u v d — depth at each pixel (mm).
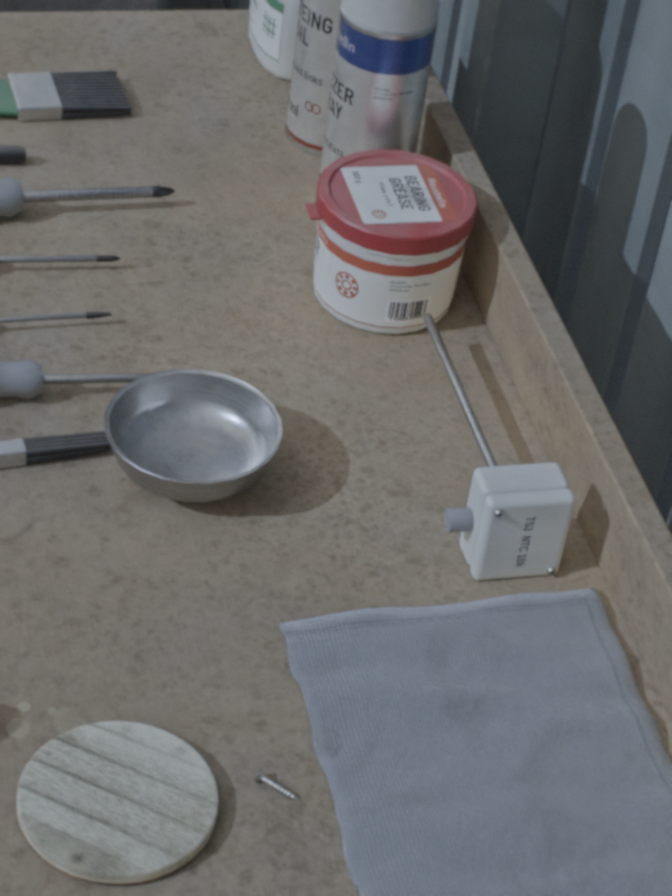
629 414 1562
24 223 1407
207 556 1178
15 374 1248
